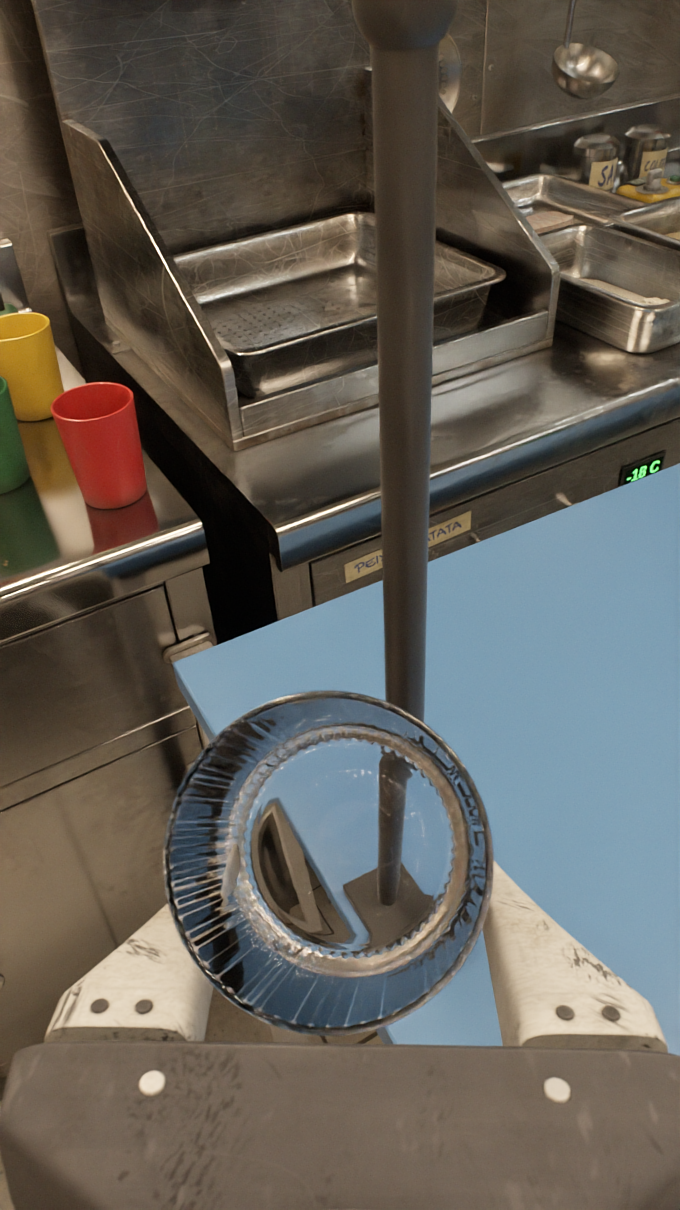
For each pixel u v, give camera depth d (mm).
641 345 961
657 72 1478
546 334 990
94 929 1068
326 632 741
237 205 1126
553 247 1116
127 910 1080
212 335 820
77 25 932
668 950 512
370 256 1188
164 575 788
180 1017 219
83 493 800
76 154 969
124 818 982
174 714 930
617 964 507
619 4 1371
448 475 829
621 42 1411
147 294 927
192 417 927
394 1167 177
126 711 893
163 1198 171
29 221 1119
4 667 787
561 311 1038
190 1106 190
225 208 1120
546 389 927
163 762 963
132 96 995
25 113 1051
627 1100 190
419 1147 180
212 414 882
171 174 1064
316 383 871
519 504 945
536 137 1402
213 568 1009
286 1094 192
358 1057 200
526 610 747
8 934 992
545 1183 173
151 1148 181
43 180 1101
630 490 875
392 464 306
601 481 996
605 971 231
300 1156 179
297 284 1168
